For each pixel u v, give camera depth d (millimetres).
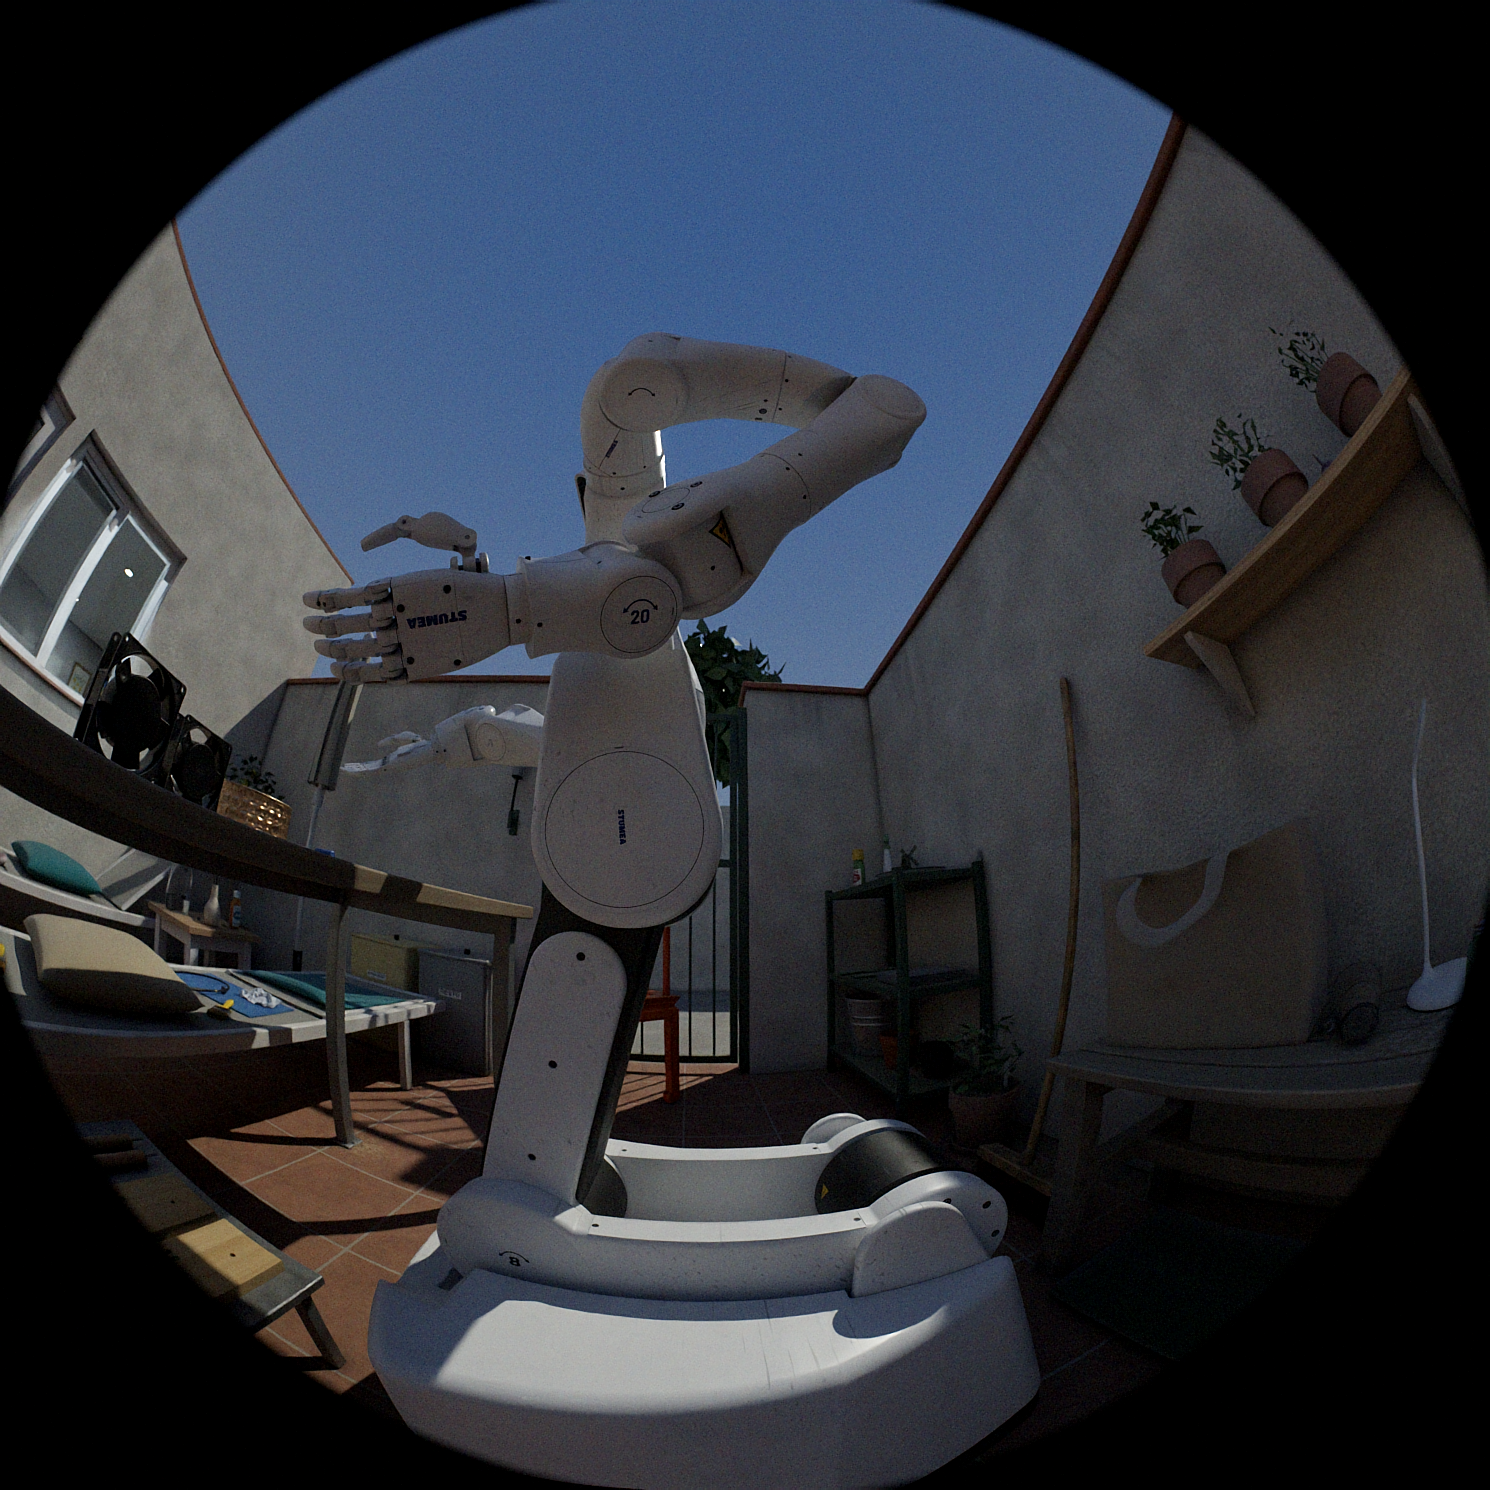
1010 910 1233
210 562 1378
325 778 1753
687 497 317
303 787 2050
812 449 361
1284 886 269
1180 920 355
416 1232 378
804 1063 1837
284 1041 582
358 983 1295
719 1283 193
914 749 2021
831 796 2387
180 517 1040
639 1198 337
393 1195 463
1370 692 223
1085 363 736
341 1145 550
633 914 324
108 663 107
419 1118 869
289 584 2160
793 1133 1134
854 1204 269
